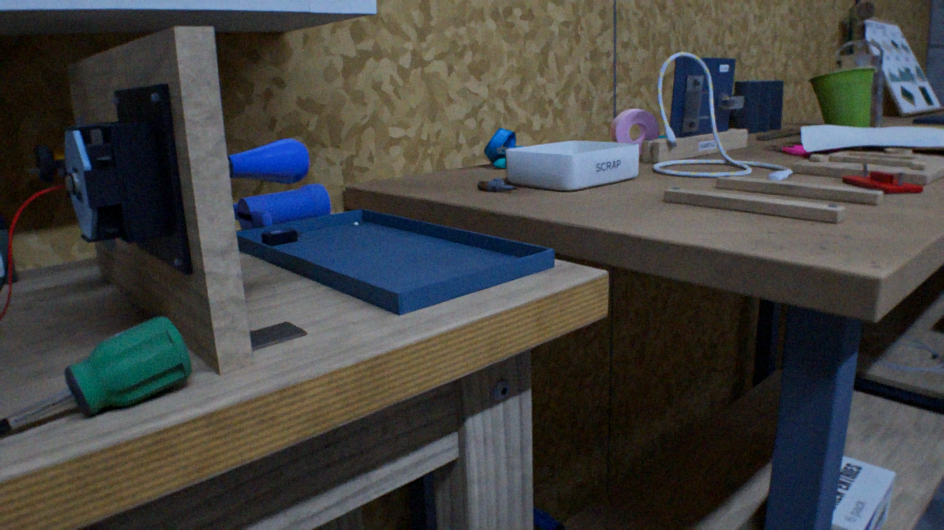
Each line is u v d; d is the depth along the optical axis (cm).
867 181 65.0
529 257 46.3
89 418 27.6
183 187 30.6
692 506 111.8
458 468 47.2
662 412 142.6
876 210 54.2
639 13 114.5
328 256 53.2
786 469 47.4
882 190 62.0
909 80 185.2
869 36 176.1
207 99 29.3
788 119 162.9
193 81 28.7
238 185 71.5
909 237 44.9
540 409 113.6
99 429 26.6
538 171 70.2
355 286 42.7
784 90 158.8
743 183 65.2
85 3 43.1
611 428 129.7
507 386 47.2
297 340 36.0
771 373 161.9
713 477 119.8
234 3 50.1
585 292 45.4
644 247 48.6
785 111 161.0
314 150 77.1
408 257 51.9
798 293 40.4
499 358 40.7
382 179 84.2
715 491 115.6
